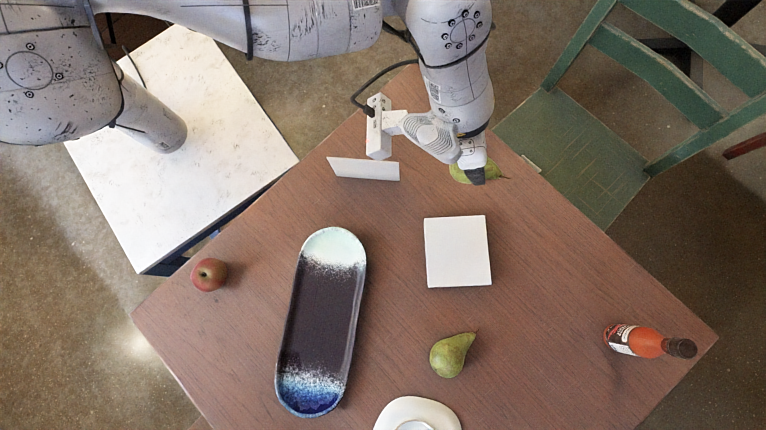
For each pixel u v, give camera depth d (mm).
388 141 543
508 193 780
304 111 1667
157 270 866
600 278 737
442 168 799
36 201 1661
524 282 744
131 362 1501
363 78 1681
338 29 315
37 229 1635
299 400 710
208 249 796
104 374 1498
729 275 1429
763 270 1425
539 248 755
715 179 1502
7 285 1594
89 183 871
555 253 751
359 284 747
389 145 543
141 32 1524
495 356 721
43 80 253
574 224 760
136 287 1559
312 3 299
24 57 245
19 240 1630
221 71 907
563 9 1687
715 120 850
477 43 372
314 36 312
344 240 764
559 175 1084
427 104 829
